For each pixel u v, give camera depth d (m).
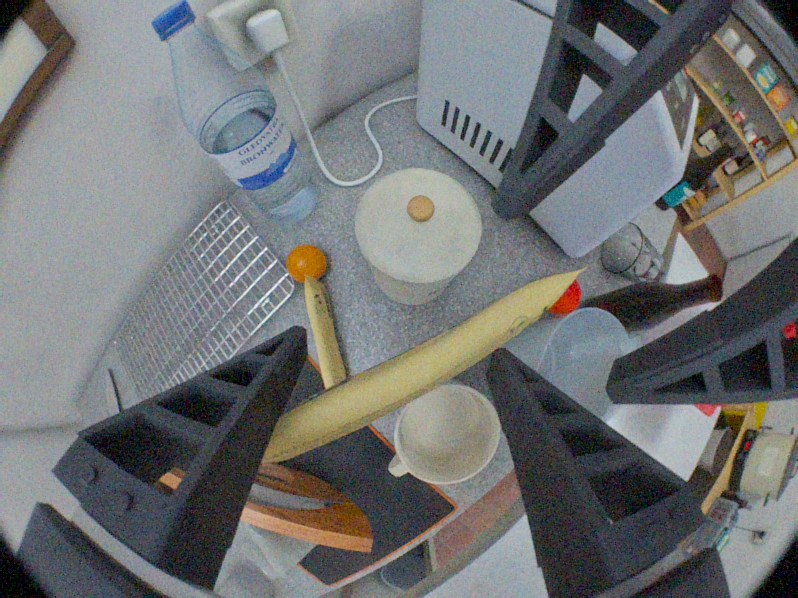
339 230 0.378
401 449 0.256
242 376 0.069
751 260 0.955
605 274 0.364
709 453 0.711
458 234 0.222
